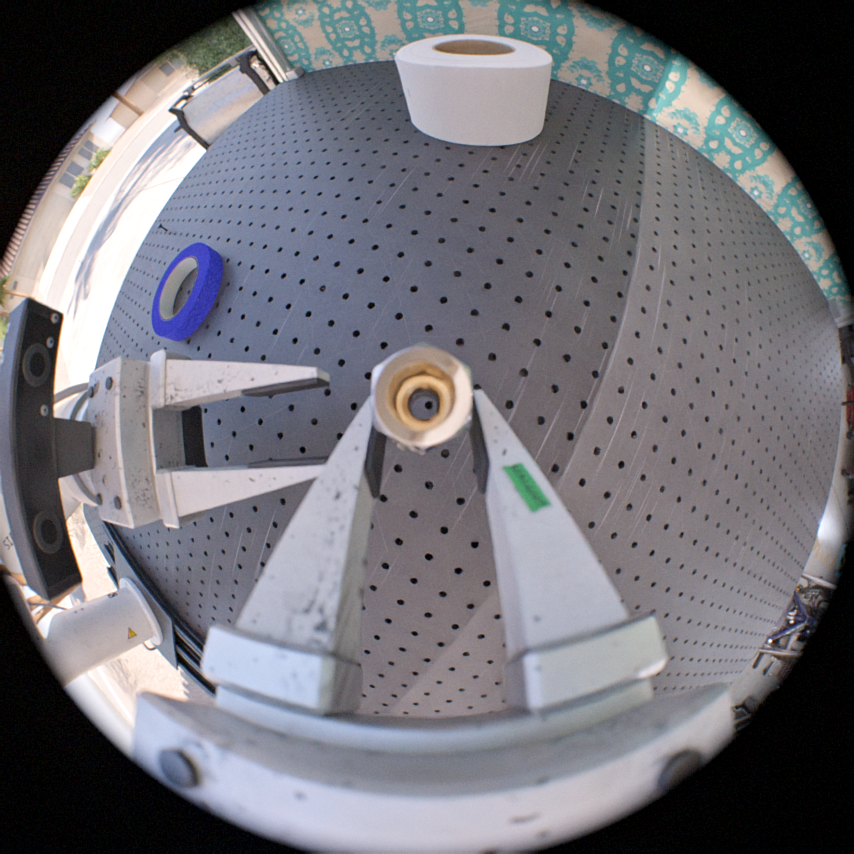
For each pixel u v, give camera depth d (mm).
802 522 122
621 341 188
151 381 92
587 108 187
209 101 618
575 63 140
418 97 163
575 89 188
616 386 189
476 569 201
